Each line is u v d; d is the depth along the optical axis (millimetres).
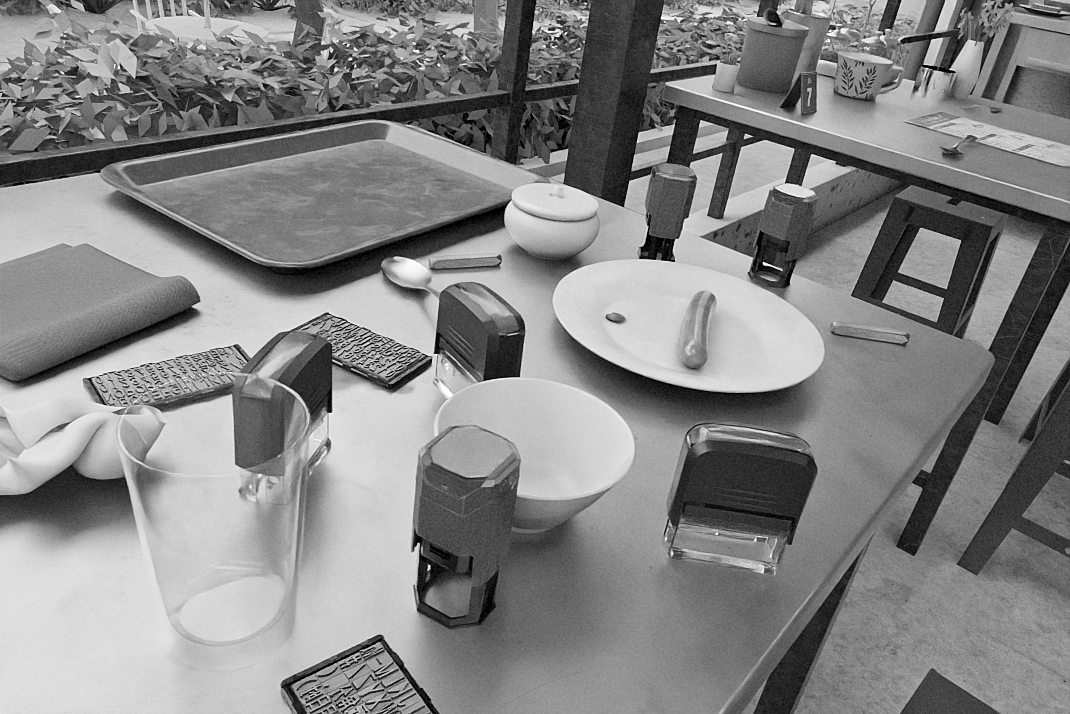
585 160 1667
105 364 565
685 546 483
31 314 590
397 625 407
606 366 651
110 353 577
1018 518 1558
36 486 427
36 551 417
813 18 1771
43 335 551
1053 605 1592
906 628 1489
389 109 1381
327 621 403
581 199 814
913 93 1921
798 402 642
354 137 1047
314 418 487
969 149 1492
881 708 1329
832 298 827
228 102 2756
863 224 3448
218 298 664
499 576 444
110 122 2201
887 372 705
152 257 710
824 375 686
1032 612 1568
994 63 3385
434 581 435
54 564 411
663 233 818
